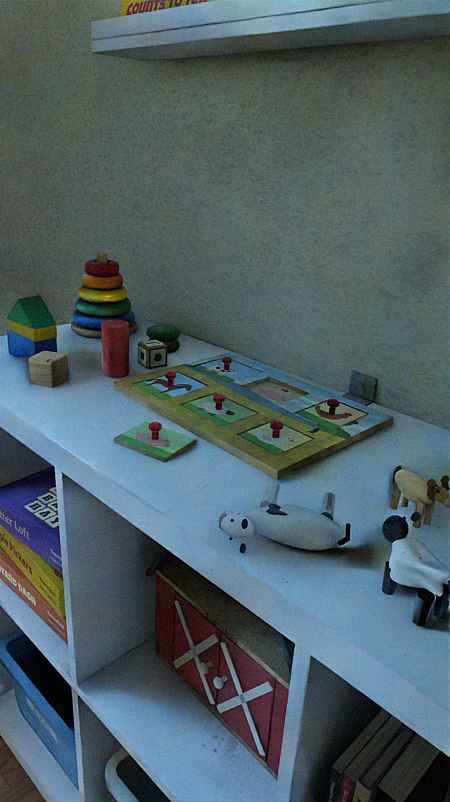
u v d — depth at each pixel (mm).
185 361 915
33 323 841
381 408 784
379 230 735
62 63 1108
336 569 478
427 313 718
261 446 645
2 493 942
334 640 418
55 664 845
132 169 1041
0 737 1152
